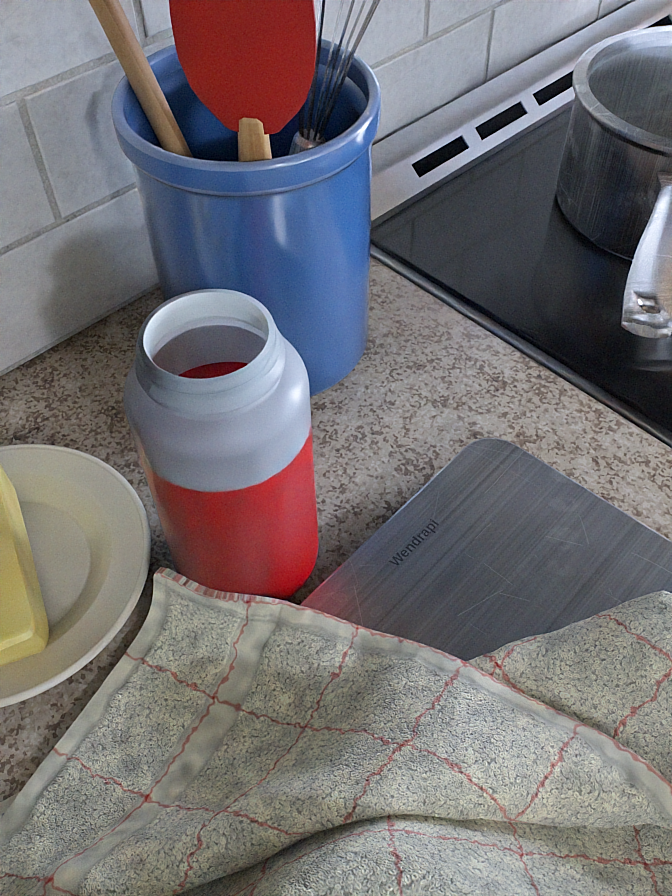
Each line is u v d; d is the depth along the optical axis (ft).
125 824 1.123
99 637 1.274
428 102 2.148
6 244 1.529
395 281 1.863
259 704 1.226
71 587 1.366
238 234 1.317
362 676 1.191
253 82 1.086
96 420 1.620
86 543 1.418
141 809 1.144
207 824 1.033
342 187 1.331
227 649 1.285
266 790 1.057
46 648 1.267
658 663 1.117
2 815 1.166
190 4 0.980
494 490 1.430
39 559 1.400
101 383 1.681
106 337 1.764
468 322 1.777
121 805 1.157
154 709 1.243
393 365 1.701
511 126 2.178
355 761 1.050
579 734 1.082
